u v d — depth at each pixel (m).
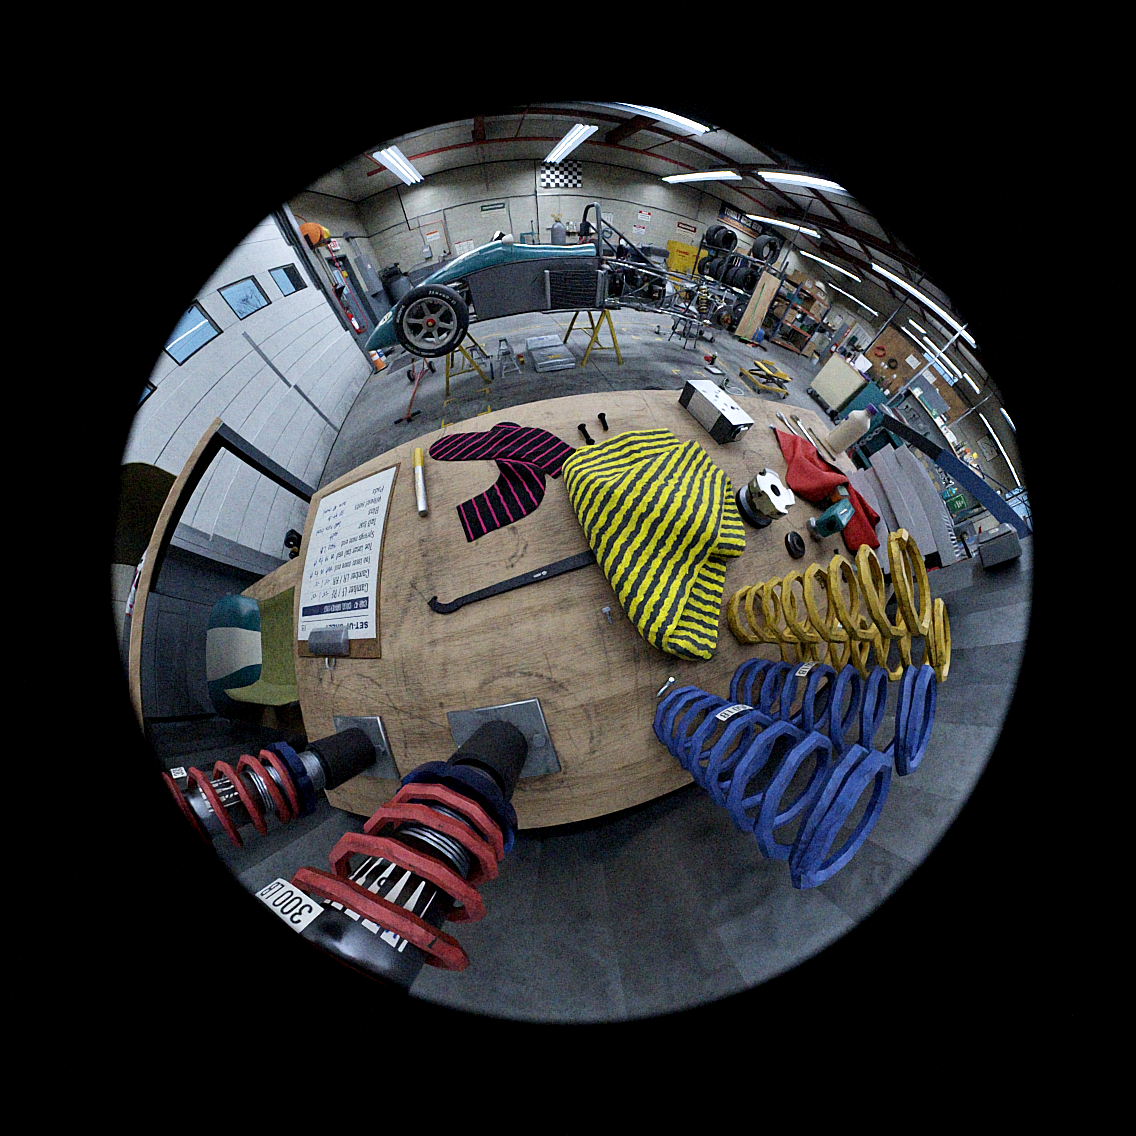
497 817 0.076
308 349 0.859
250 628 0.358
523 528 0.263
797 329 2.367
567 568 0.244
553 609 0.236
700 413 0.316
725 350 2.211
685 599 0.200
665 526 0.209
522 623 0.231
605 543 0.224
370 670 0.206
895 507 0.166
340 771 0.109
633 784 0.177
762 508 0.239
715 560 0.249
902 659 0.060
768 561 0.254
